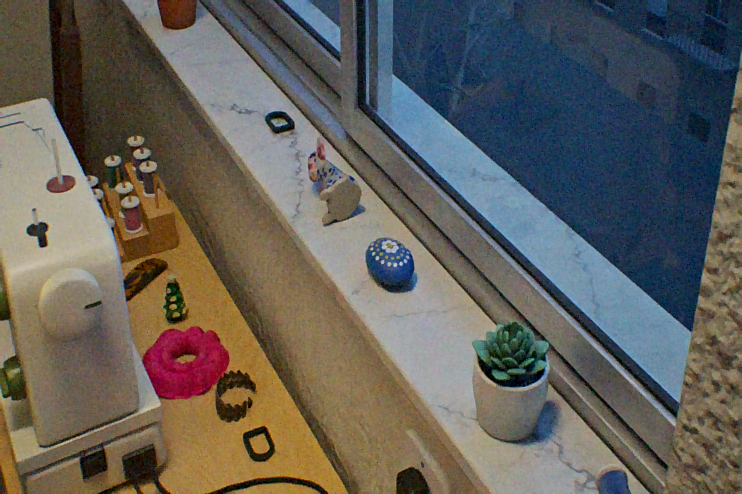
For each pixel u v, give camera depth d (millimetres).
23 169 1132
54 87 2140
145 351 1349
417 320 1006
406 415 1019
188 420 1243
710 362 584
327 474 1171
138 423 1123
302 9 1689
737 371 565
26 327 1002
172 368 1289
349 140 1275
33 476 1080
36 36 2296
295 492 1149
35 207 1068
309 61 1433
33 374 1028
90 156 2483
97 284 1002
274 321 1377
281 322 1348
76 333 1006
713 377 584
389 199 1177
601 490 801
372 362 1074
